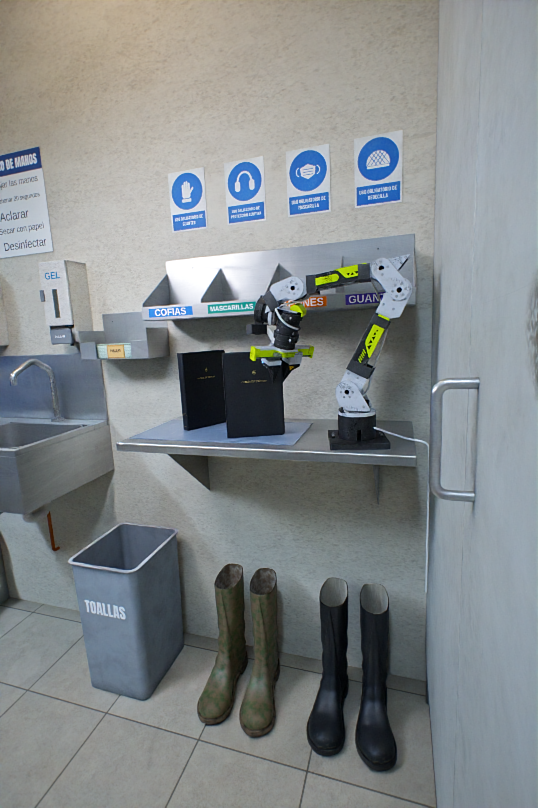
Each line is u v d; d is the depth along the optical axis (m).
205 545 1.567
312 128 1.193
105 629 1.354
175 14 1.253
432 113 1.097
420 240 1.159
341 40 1.131
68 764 1.176
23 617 1.813
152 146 1.350
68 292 1.430
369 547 1.368
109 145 1.396
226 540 1.534
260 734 1.218
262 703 1.278
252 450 1.038
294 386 1.348
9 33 1.435
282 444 1.058
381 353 1.246
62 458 1.381
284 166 1.235
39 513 1.534
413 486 1.288
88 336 1.453
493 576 0.397
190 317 1.232
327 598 1.370
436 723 0.958
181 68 1.277
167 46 1.278
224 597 1.370
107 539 1.524
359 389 0.999
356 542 1.379
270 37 1.184
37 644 1.647
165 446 1.115
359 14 1.107
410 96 1.105
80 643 1.641
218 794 1.081
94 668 1.406
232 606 1.380
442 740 0.829
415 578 1.339
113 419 1.594
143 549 1.592
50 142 1.462
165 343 1.437
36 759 1.195
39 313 1.612
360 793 1.067
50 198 1.503
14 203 1.551
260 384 1.122
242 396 1.124
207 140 1.292
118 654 1.358
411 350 1.218
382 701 1.227
